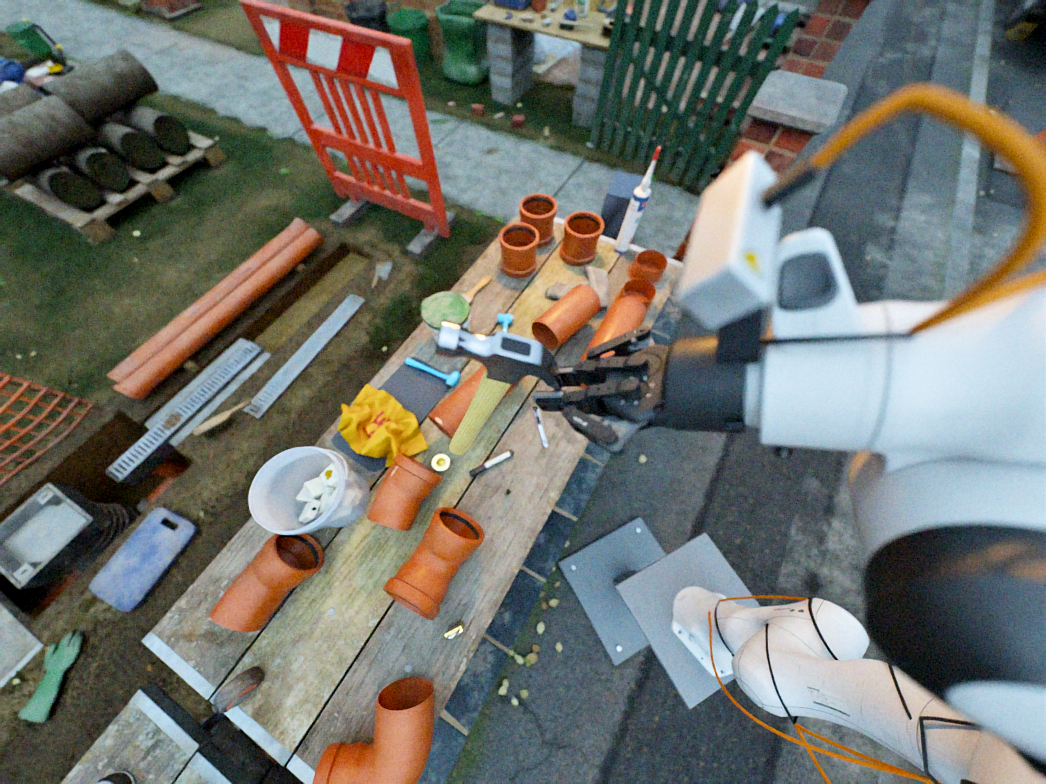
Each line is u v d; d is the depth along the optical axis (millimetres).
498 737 1248
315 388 1845
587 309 924
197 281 2164
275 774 942
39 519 1584
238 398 1823
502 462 869
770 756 1218
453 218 2293
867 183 2482
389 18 3027
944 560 135
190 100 3034
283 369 1869
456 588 755
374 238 2308
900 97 104
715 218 144
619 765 1213
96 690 1311
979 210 2355
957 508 149
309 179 2551
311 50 1544
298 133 2813
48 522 1578
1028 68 3109
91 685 1320
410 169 1854
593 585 1433
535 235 1041
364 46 1414
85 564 1662
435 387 956
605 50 2331
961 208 2360
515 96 2926
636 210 1003
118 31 3605
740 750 1226
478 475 857
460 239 2280
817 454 1665
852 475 220
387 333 1968
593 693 1297
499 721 1266
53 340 1981
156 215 2407
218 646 715
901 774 405
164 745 743
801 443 188
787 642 562
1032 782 273
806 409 170
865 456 213
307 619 733
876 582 155
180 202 2467
